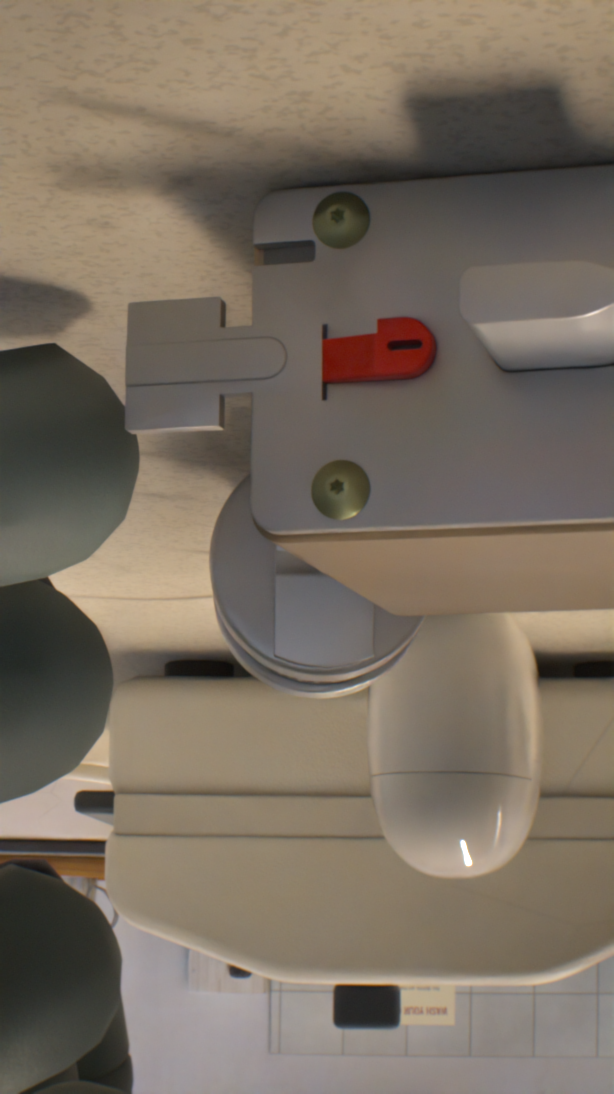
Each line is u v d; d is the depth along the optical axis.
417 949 0.502
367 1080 3.656
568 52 0.167
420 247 0.193
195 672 0.538
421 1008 3.657
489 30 0.163
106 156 0.193
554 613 0.452
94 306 0.239
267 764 0.515
